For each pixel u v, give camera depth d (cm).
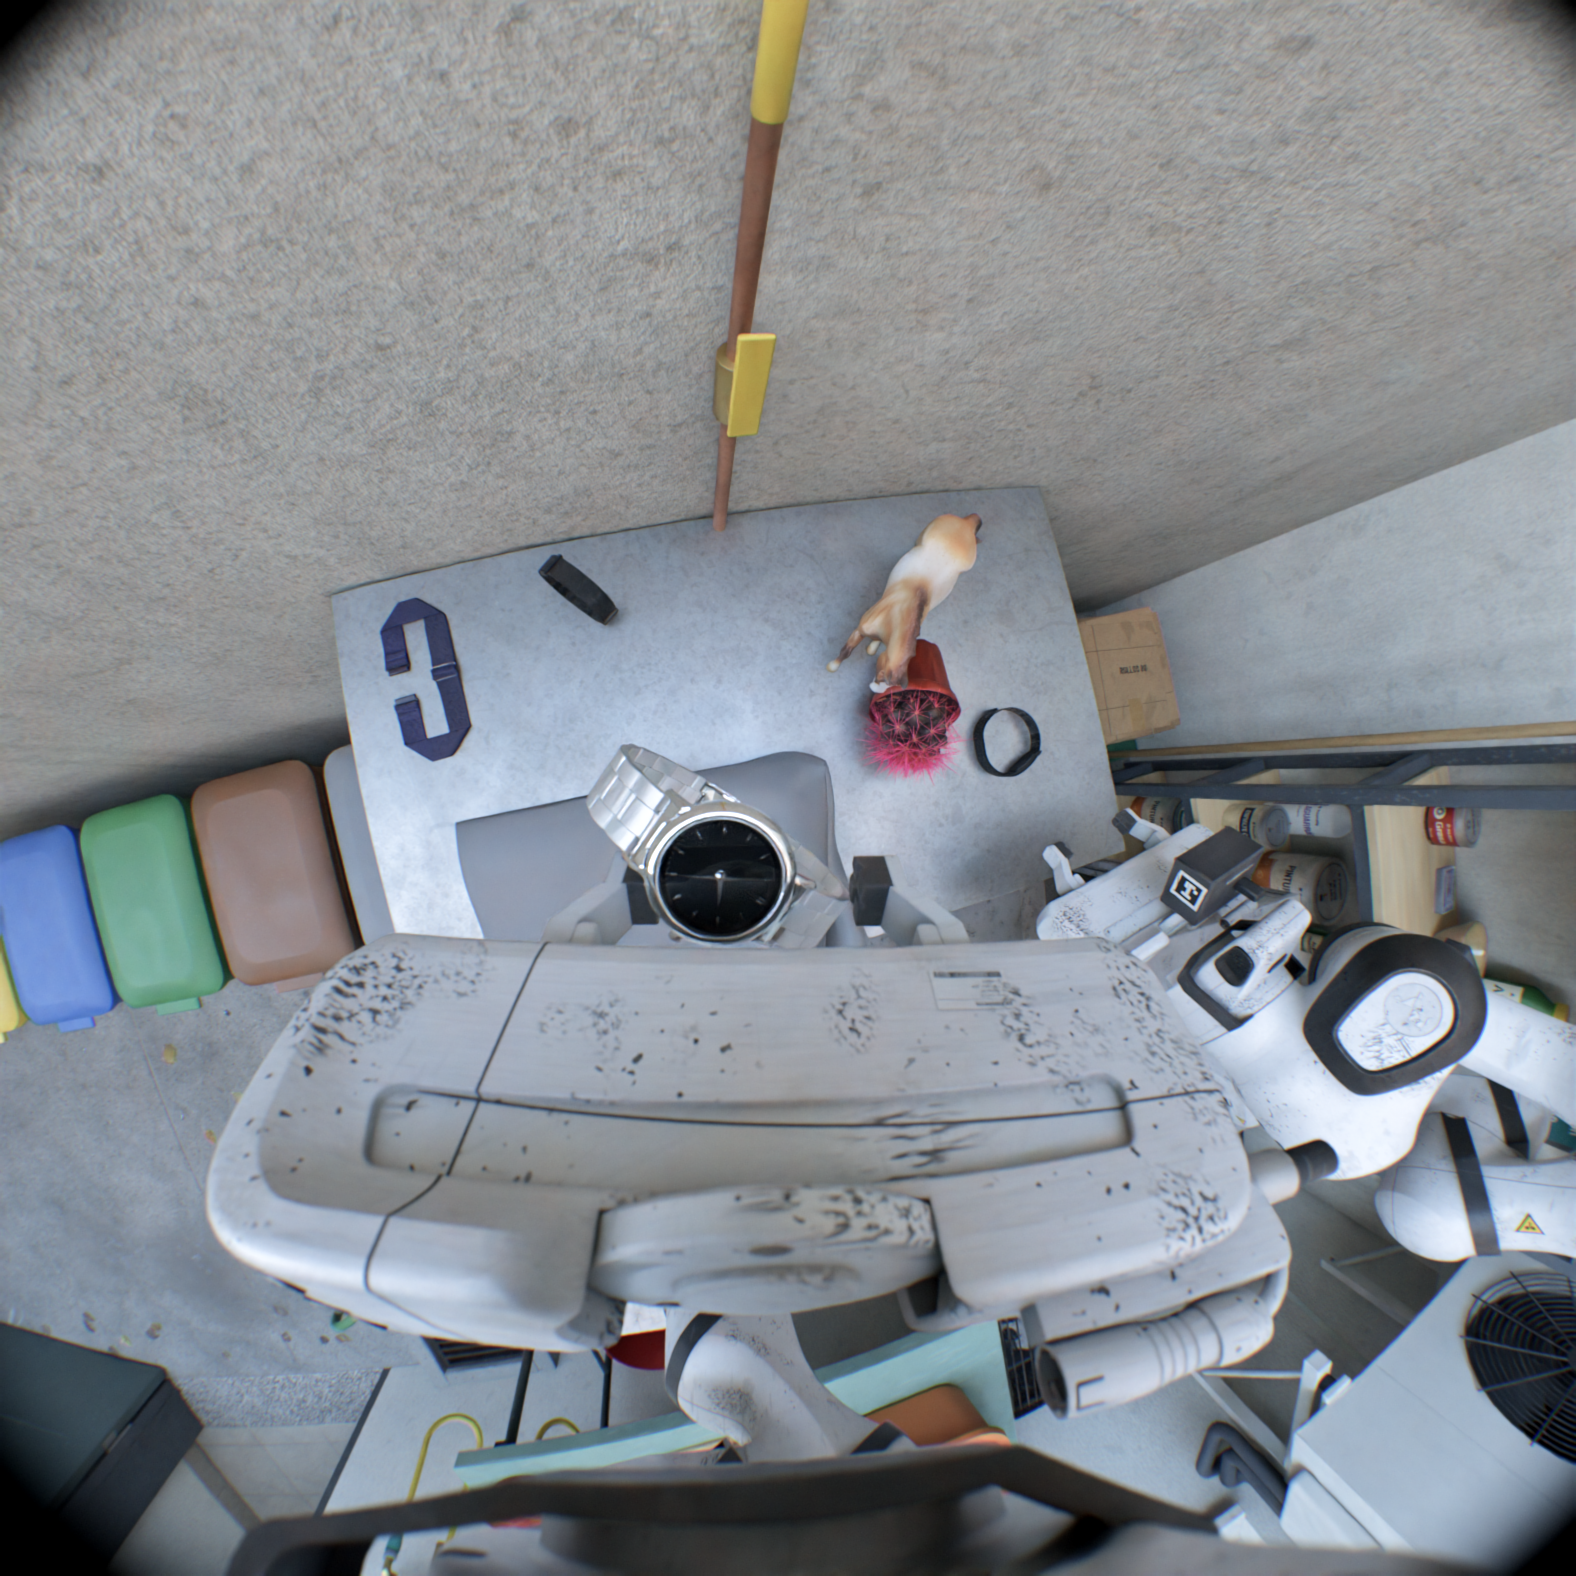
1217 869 32.0
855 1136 8.6
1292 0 10.2
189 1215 101.6
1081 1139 8.6
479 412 28.1
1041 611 56.6
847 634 51.9
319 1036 8.3
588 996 10.4
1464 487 65.3
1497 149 14.1
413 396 25.0
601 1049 9.4
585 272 21.0
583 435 33.4
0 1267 80.8
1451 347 33.0
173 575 30.7
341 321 18.8
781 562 50.8
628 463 38.2
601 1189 7.2
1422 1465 36.0
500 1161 7.5
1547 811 62.6
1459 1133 34.4
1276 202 20.3
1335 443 54.5
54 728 44.5
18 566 21.8
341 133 11.5
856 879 16.8
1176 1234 6.9
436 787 43.8
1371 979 25.6
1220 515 81.0
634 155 16.0
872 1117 8.9
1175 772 149.1
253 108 9.5
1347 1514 37.0
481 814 44.5
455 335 22.1
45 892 59.7
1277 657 110.5
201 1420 92.9
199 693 52.6
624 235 19.6
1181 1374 5.9
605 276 21.5
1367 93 13.3
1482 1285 53.8
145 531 25.3
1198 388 40.3
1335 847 104.5
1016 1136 8.7
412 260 17.4
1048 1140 8.6
